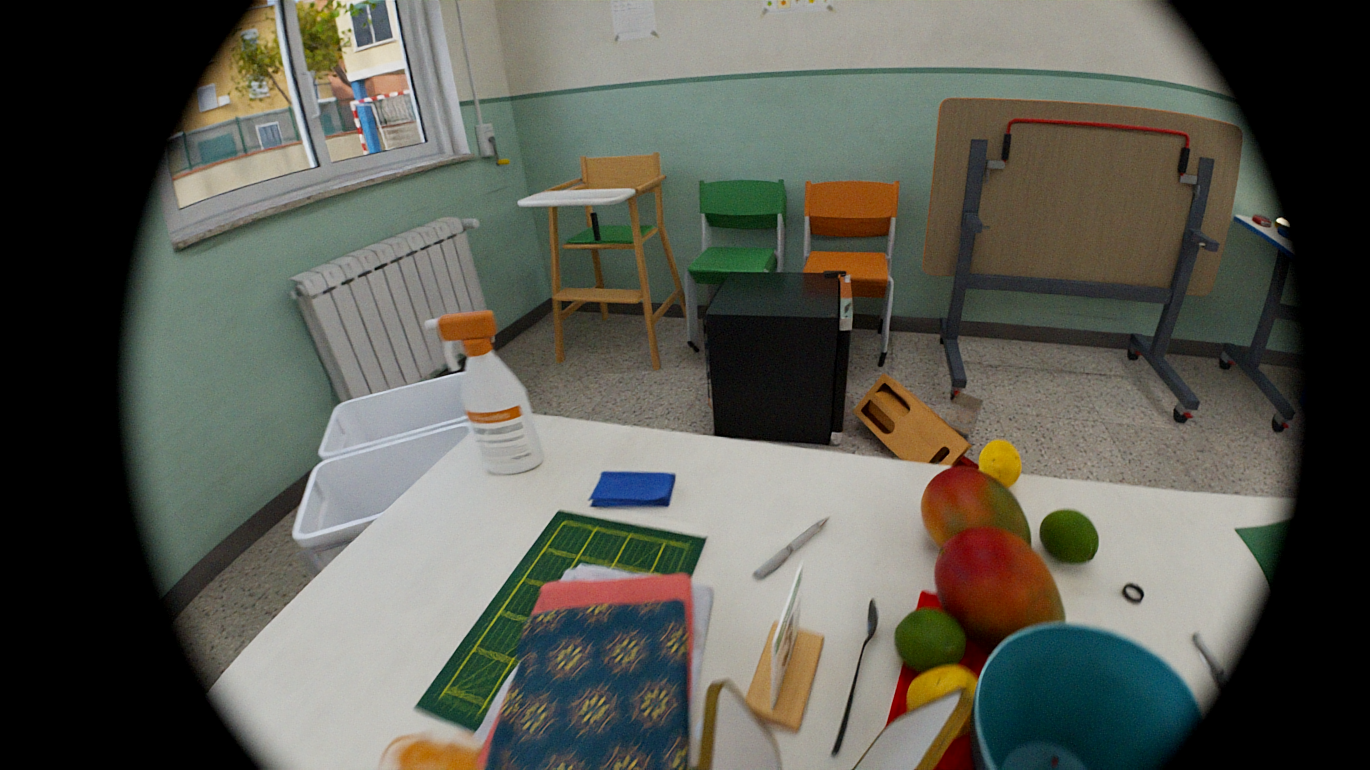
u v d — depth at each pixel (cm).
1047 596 45.1
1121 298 194.6
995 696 40.3
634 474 76.6
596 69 239.6
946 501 58.1
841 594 58.0
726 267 222.6
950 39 194.3
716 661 51.9
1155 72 175.1
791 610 45.1
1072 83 188.3
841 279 188.4
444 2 206.3
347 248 182.3
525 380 240.8
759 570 60.5
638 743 43.0
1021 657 40.3
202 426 137.3
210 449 140.1
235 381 147.0
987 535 48.7
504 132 258.3
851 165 230.6
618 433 88.2
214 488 141.6
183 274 127.2
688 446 83.8
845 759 42.7
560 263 300.6
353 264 173.3
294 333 165.7
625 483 75.1
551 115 257.3
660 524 69.3
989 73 196.2
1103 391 202.8
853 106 218.0
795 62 215.5
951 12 189.2
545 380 239.6
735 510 70.7
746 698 46.7
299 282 160.6
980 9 185.5
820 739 44.4
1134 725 36.0
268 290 154.9
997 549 47.1
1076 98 190.5
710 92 231.5
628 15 223.1
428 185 216.0
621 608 53.6
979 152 188.4
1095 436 178.0
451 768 42.9
